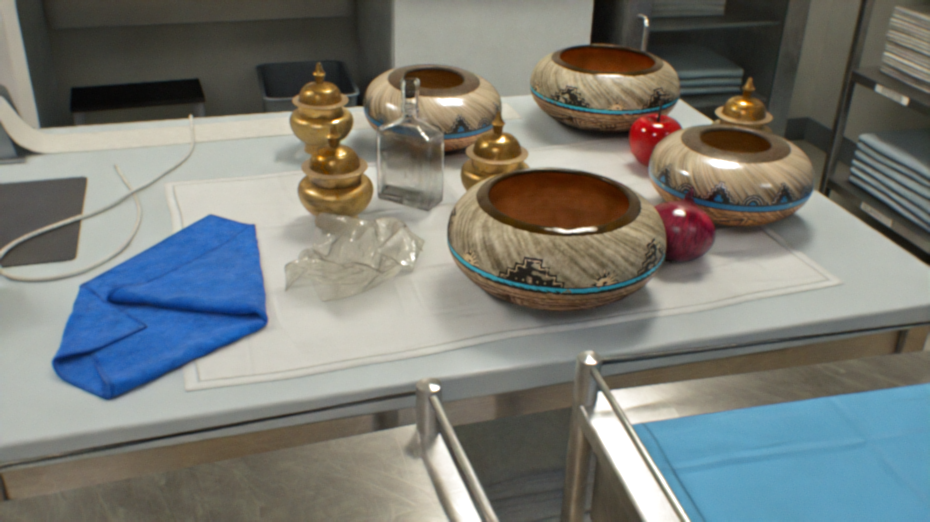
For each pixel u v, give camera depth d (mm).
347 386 836
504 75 2720
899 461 766
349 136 1379
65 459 776
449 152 1335
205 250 1047
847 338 984
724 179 1075
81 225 1099
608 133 1423
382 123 1281
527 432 1522
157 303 929
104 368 841
